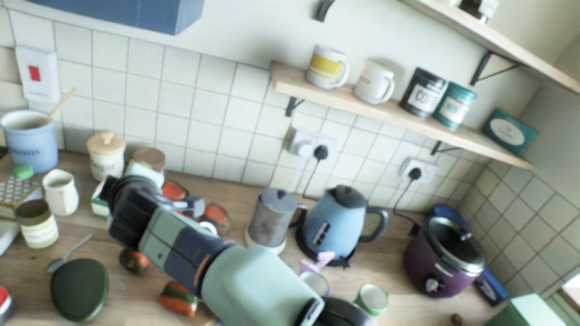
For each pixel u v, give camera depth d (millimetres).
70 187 640
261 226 755
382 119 731
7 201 572
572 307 745
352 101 701
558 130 893
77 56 698
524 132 898
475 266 777
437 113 861
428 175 1101
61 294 469
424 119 818
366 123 963
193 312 547
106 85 758
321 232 812
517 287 924
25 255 543
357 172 1080
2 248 519
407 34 814
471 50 865
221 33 744
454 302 863
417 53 852
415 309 795
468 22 608
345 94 736
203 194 920
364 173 1086
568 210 817
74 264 516
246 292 175
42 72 671
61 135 815
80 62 708
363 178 1099
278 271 198
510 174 1046
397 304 793
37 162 709
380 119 730
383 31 801
